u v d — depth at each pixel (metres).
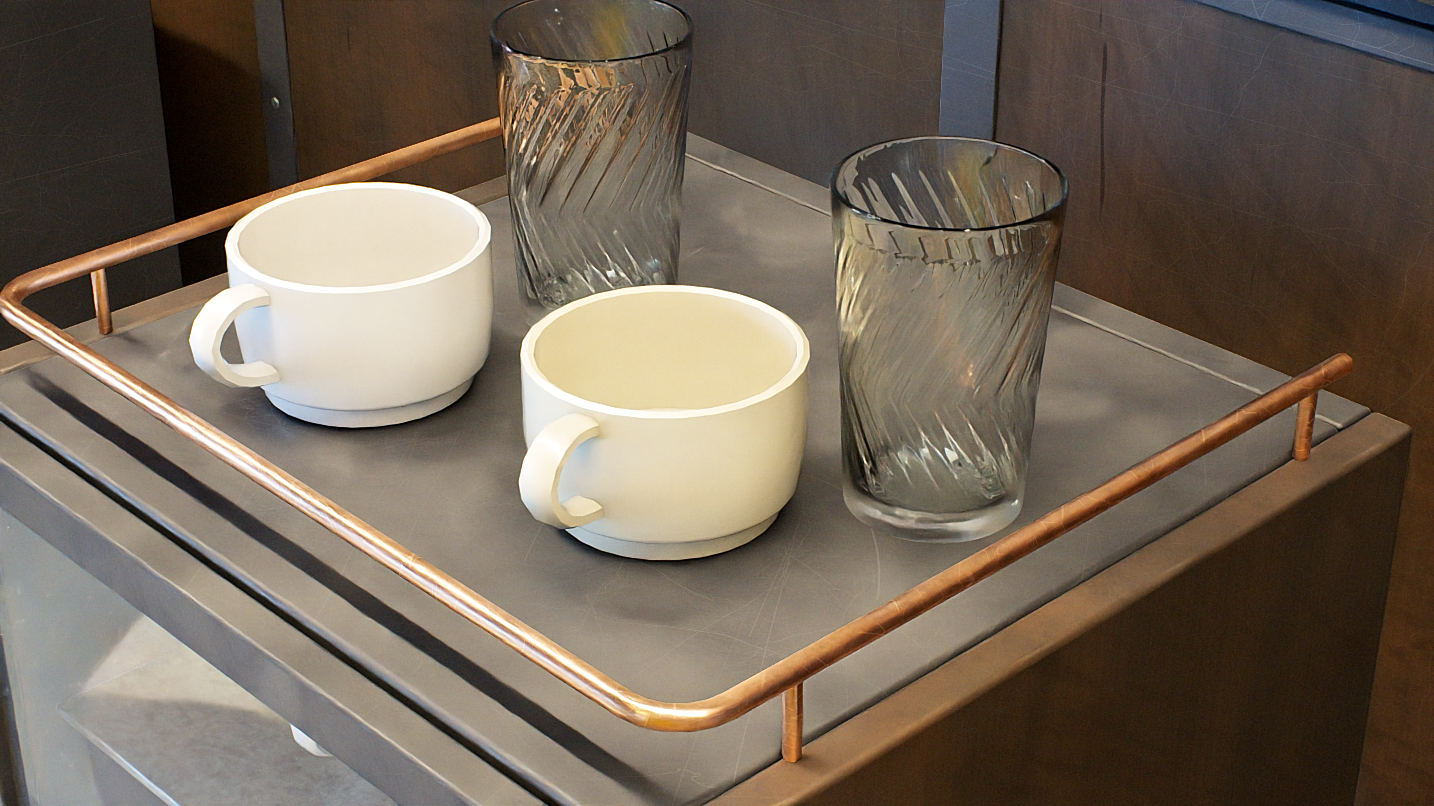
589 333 0.827
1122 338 0.927
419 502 0.820
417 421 0.869
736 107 1.289
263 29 1.608
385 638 0.748
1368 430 0.863
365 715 0.716
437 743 0.704
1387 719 1.100
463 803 0.683
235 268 0.849
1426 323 1.014
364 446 0.853
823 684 0.727
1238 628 0.826
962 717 0.723
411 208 0.908
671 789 0.682
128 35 1.530
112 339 0.925
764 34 1.254
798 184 1.055
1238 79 1.043
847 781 0.692
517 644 0.691
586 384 0.835
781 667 0.676
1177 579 0.784
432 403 0.870
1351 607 0.881
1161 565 0.785
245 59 1.641
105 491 0.835
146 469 0.839
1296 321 1.063
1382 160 1.003
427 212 0.906
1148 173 1.097
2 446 0.857
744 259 0.988
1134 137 1.096
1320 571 0.854
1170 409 0.877
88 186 1.548
